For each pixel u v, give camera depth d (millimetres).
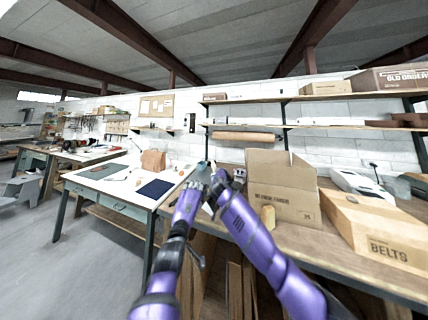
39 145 2073
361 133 977
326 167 997
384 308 360
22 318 653
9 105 3241
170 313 237
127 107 2064
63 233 1135
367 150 948
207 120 1245
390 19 1175
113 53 1807
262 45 1600
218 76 2784
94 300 719
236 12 1104
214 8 1064
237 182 813
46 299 722
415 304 320
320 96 878
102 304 703
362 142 966
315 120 956
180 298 598
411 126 761
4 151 3083
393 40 1490
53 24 1252
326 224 551
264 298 651
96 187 935
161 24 1247
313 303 247
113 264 896
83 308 688
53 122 2753
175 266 310
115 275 833
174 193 775
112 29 1023
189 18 1171
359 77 895
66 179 1077
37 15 1142
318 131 1078
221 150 1360
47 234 1125
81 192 1016
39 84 2796
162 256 327
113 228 1188
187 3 1018
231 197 424
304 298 252
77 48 1682
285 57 1897
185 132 1570
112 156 1692
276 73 2543
